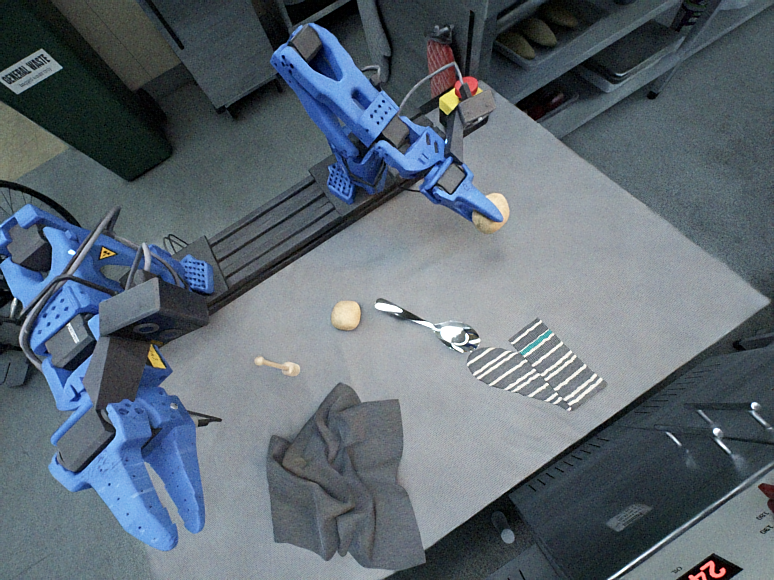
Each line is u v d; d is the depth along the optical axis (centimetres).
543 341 44.3
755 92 144.2
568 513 66.3
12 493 139.7
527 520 74.3
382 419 43.4
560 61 98.2
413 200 56.8
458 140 35.3
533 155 55.6
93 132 168.0
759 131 137.3
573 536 58.4
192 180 189.7
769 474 45.2
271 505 42.7
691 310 42.6
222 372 51.6
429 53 88.5
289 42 32.3
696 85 150.9
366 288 52.3
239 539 42.6
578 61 99.3
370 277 52.9
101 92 156.8
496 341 45.7
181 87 225.4
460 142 35.4
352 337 49.8
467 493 39.8
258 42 168.3
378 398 45.8
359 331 49.9
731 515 42.8
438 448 42.2
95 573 122.1
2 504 138.7
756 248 121.0
